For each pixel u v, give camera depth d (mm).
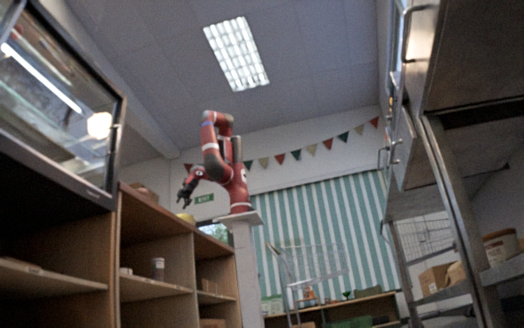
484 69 817
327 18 4050
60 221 1223
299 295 4598
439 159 950
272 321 4520
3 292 966
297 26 4088
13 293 998
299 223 4985
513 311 1992
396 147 1414
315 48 4440
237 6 3689
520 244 1249
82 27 3344
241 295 1833
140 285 1461
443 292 1213
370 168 5104
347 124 5526
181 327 1775
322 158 5353
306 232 4922
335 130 5511
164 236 1970
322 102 5386
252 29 4010
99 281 1136
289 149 5488
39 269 821
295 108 5407
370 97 5450
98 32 3506
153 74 4280
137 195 1445
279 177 5326
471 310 2486
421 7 689
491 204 2105
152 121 4918
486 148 1284
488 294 785
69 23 3098
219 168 1976
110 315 1083
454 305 3463
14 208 1034
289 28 4095
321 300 4538
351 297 4503
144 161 5806
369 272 4598
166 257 1940
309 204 5076
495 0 602
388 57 4166
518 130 1179
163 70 4264
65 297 1129
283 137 5587
